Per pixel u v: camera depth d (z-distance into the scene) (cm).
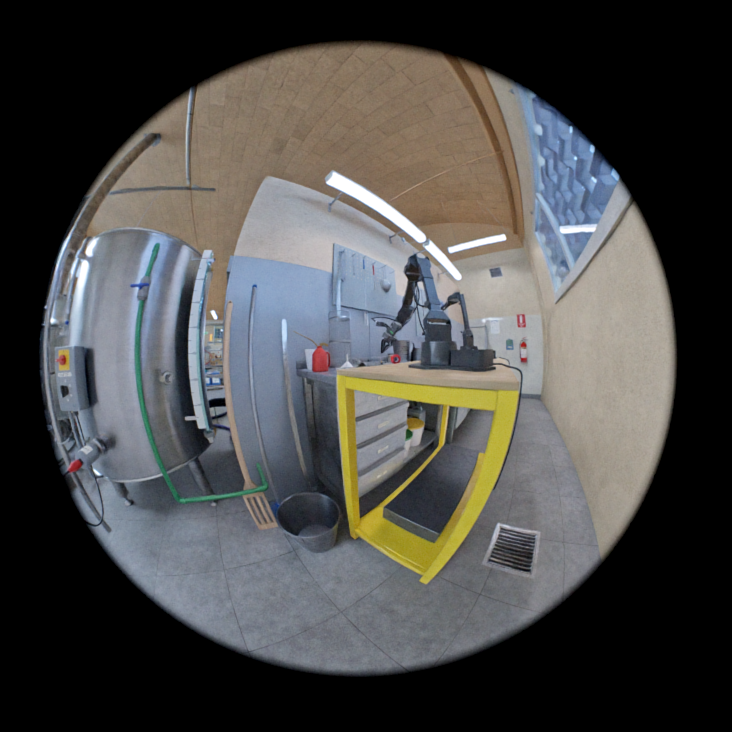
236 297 71.3
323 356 80.4
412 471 114.5
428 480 74.1
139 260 21.0
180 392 52.8
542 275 137.5
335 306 113.7
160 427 36.0
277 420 87.1
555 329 126.2
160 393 39.6
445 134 63.6
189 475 68.0
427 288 53.5
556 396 117.9
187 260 48.6
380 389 40.9
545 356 180.1
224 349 63.9
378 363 82.5
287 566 31.1
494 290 267.7
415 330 181.2
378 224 145.6
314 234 99.5
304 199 90.0
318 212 99.5
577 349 67.4
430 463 90.4
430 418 168.2
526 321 220.0
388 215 111.5
